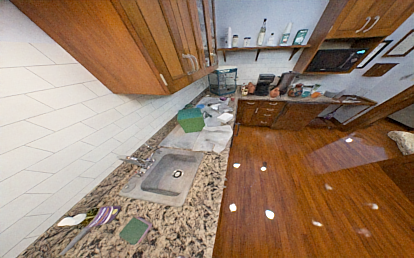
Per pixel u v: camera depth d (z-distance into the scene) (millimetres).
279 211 1027
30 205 317
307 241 860
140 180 565
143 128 672
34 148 311
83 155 416
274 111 1714
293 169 1387
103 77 412
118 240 384
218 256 810
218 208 454
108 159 503
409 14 822
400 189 1148
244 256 806
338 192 1149
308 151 1628
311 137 1888
